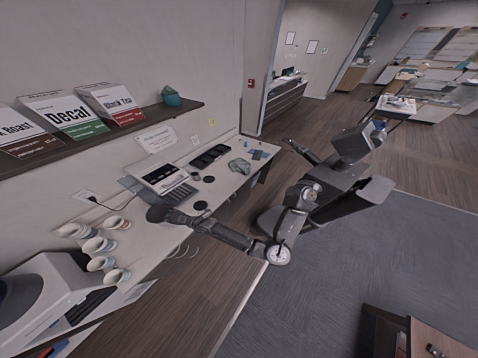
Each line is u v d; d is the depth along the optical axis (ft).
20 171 1.319
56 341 2.413
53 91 1.466
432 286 4.156
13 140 1.276
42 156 1.417
